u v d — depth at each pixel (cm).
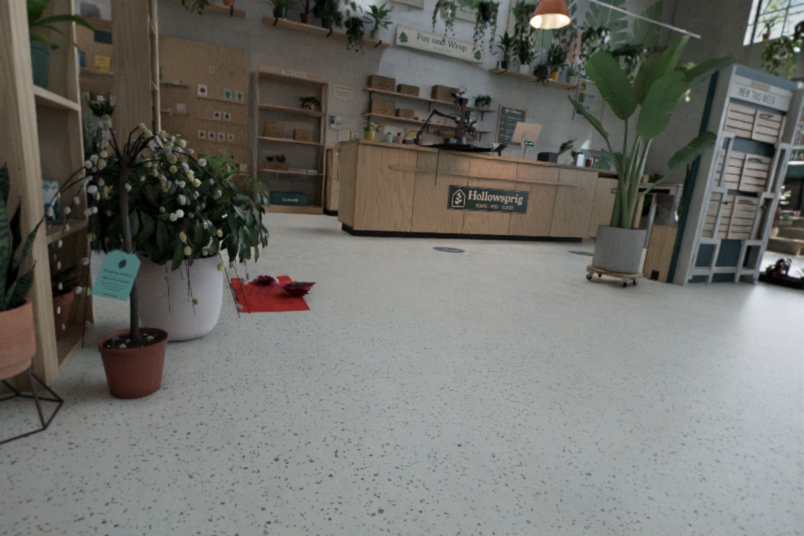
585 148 797.5
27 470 75.6
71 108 121.0
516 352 150.5
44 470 75.9
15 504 68.1
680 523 76.4
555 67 710.2
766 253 592.2
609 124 807.6
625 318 205.7
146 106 261.7
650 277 317.9
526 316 194.9
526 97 722.7
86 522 66.0
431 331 164.3
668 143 821.1
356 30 562.7
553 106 748.3
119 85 254.2
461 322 178.3
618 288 273.7
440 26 636.8
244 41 541.0
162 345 102.5
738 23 709.9
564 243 500.5
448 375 127.7
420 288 229.4
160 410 97.1
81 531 64.3
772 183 323.1
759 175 314.3
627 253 272.3
